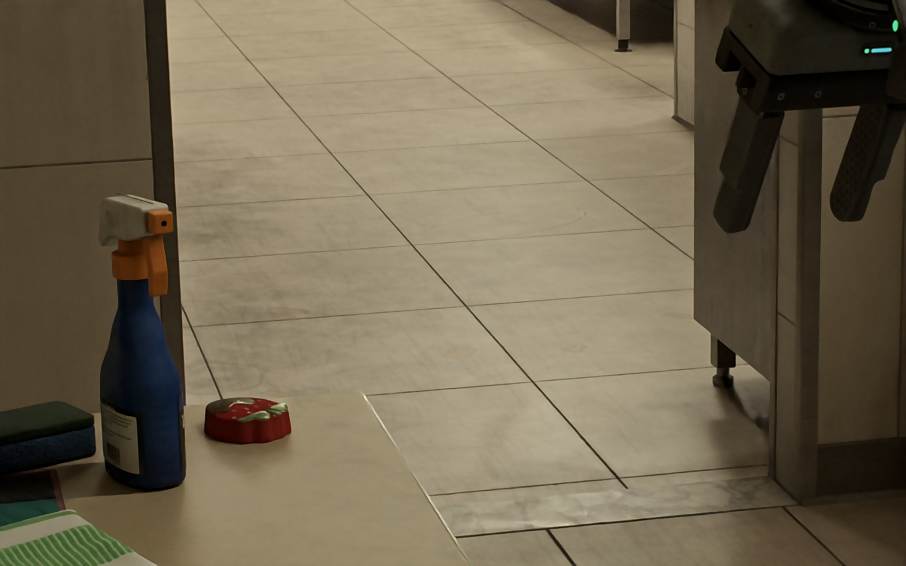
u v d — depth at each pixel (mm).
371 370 4818
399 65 8508
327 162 6861
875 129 1204
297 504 1818
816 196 3873
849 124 3857
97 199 3630
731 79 4354
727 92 4382
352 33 9279
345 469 1895
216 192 6497
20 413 1947
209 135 7299
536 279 5503
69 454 1925
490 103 7730
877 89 1164
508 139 7136
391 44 8987
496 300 5329
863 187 1222
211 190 6524
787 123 3923
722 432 4383
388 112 7612
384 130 7317
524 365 4829
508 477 4165
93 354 3686
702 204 4576
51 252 3635
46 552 1687
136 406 1836
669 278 5486
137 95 3606
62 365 3680
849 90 1156
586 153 6907
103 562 1672
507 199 6334
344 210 6248
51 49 3563
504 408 4553
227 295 5422
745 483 4102
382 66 8494
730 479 4124
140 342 1839
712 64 4455
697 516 3955
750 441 4329
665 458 4247
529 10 9793
